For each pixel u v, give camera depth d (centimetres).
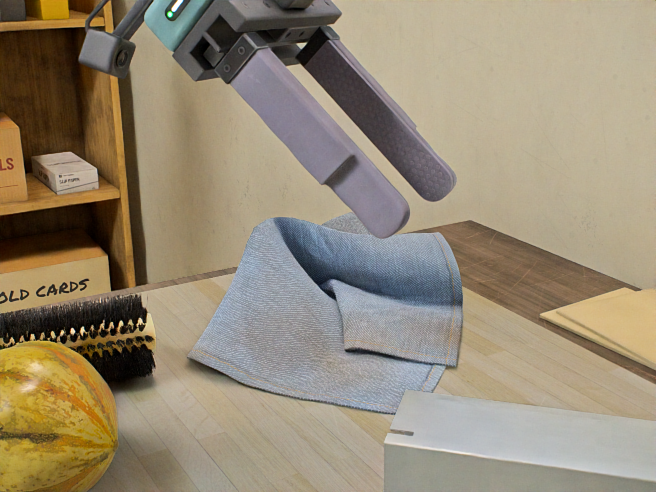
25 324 62.0
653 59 76.2
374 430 57.9
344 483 52.3
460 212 103.9
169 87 183.5
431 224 109.5
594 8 81.0
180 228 192.8
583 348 69.3
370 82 53.8
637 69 77.9
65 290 210.4
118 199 210.9
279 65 46.0
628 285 82.0
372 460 54.6
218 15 44.9
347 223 88.6
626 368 66.2
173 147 187.7
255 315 67.4
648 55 76.6
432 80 104.3
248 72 45.9
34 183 215.4
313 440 56.8
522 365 66.6
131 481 52.7
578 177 86.4
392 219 45.3
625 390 62.8
